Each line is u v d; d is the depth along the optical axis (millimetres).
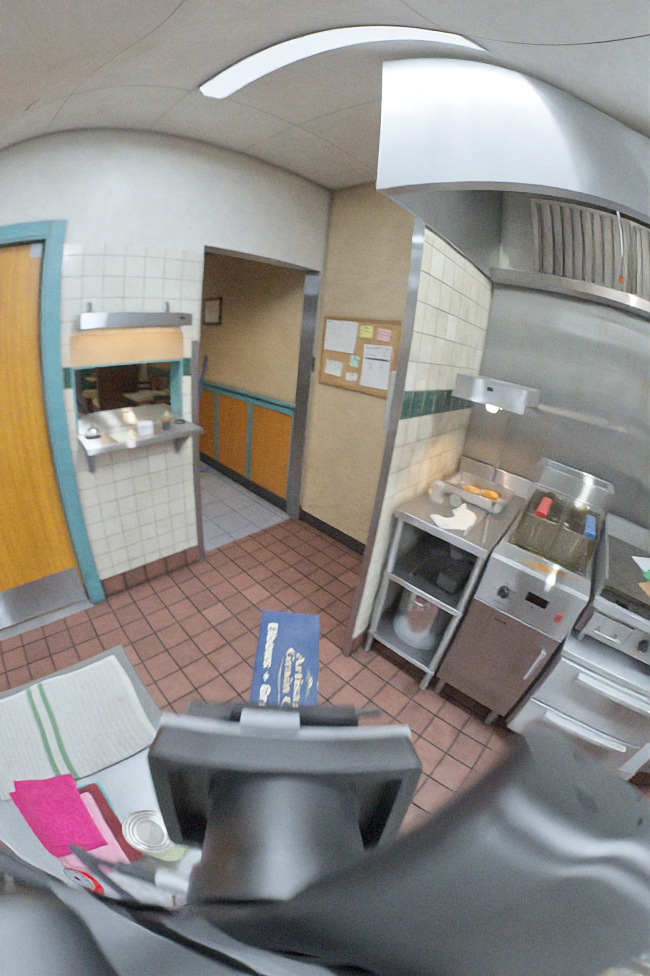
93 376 5437
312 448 2773
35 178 786
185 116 951
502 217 1332
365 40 314
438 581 1476
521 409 1133
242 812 78
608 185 323
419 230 953
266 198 1698
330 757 101
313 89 788
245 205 1635
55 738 421
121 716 509
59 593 1718
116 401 5028
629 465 1243
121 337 1501
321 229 2077
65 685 532
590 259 1000
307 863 56
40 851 149
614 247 862
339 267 2148
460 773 1122
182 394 1873
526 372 1528
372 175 1651
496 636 1209
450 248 1093
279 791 87
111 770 409
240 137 1244
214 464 3934
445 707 1463
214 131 1152
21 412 1300
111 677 582
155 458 1891
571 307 1262
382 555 1553
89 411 5758
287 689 203
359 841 75
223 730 111
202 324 3513
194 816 107
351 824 81
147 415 1905
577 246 1005
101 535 1785
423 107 520
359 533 2631
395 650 1637
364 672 1667
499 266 1452
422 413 1347
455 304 1258
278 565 2460
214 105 889
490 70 262
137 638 1690
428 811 968
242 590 2178
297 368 2675
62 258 1113
